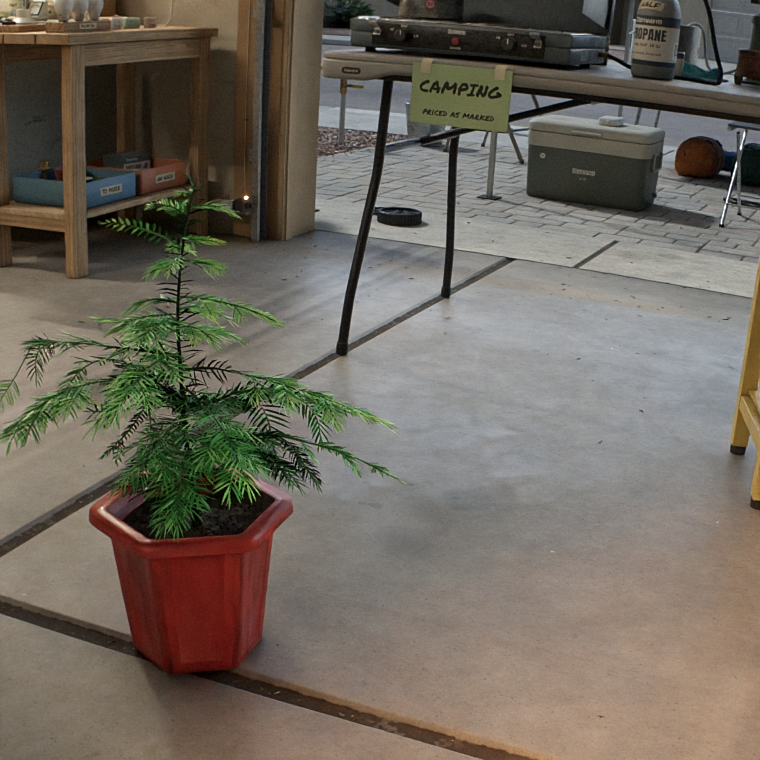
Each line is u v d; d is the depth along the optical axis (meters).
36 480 2.035
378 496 2.102
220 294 3.284
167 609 1.469
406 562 1.879
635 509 2.150
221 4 3.714
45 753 1.337
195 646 1.512
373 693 1.531
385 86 2.627
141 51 3.362
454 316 3.251
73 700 1.442
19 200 3.408
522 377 2.800
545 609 1.780
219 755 1.376
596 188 5.146
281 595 1.744
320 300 3.298
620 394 2.749
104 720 1.412
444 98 2.468
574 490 2.205
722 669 1.663
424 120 2.501
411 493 2.127
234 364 2.716
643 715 1.540
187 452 1.451
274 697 1.512
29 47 3.308
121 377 1.318
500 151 6.721
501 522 2.048
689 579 1.912
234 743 1.401
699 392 2.821
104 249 3.722
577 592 1.838
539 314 3.349
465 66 2.432
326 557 1.870
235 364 2.716
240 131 3.859
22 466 2.086
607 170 5.094
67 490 2.009
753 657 1.701
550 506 2.128
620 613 1.789
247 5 3.669
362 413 1.364
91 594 1.690
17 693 1.440
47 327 2.886
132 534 1.420
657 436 2.512
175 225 4.106
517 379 2.783
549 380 2.798
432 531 1.991
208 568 1.457
